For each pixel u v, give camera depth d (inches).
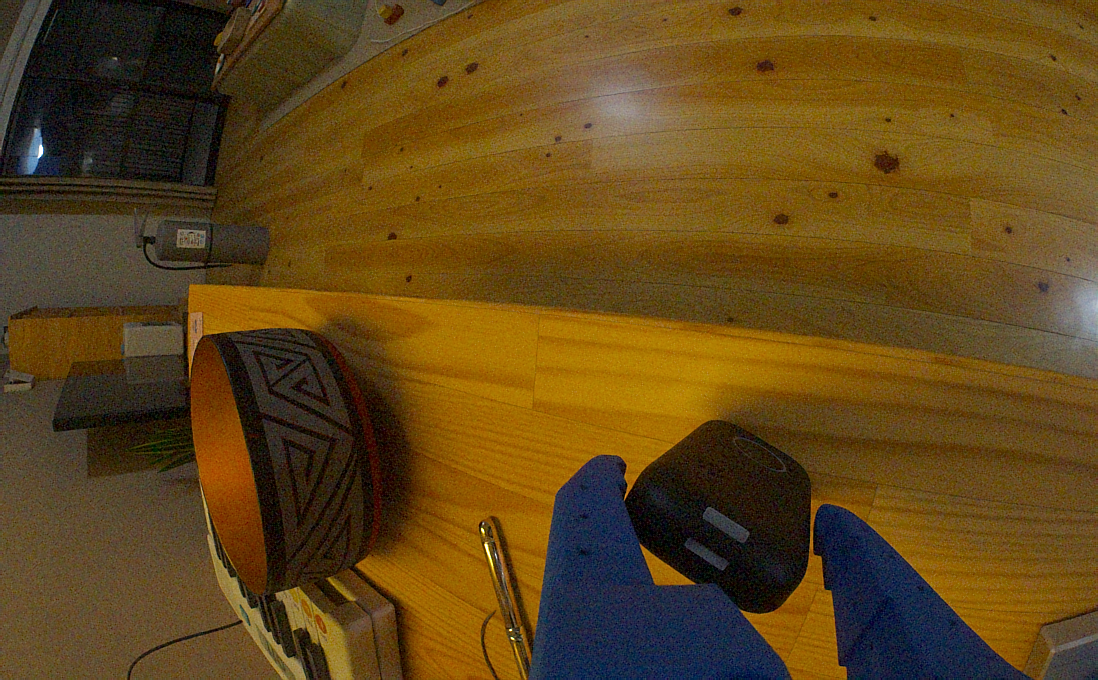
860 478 4.17
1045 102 13.37
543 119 39.75
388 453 9.20
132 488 29.30
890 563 2.14
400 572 9.37
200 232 66.87
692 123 31.55
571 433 6.48
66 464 28.15
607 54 35.27
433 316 8.10
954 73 18.27
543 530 6.87
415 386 8.50
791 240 28.05
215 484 9.78
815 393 4.51
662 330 5.61
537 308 6.81
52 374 51.99
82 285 80.99
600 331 6.14
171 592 19.17
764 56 27.31
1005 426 3.04
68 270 76.27
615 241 36.30
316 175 66.66
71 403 29.85
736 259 30.58
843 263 25.93
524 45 40.57
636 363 5.85
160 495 29.96
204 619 18.18
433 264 49.24
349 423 7.90
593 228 37.42
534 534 6.98
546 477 6.78
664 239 33.81
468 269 46.08
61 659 9.34
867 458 4.12
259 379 6.98
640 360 5.81
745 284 30.31
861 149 24.13
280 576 6.72
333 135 63.40
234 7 62.82
